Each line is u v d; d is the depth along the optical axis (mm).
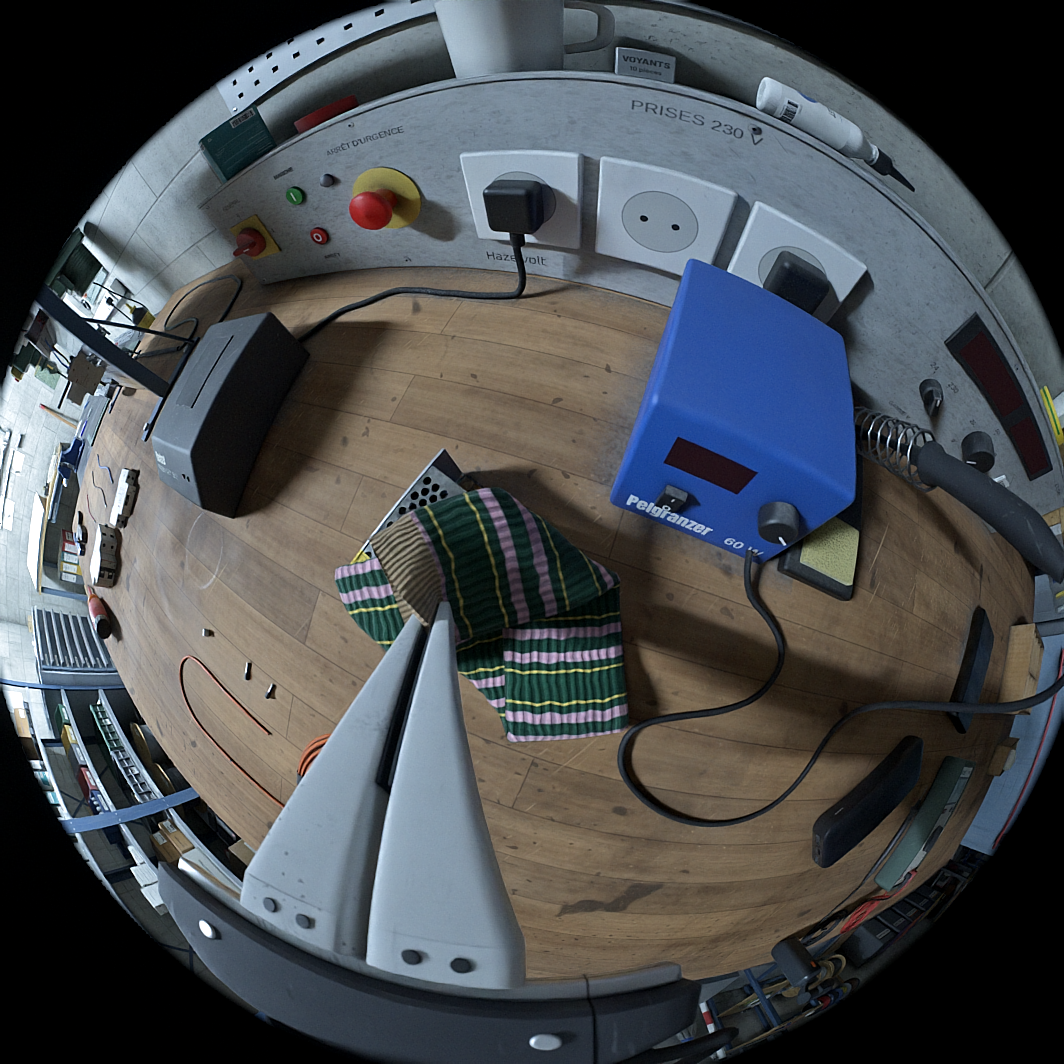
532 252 219
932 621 167
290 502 220
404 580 126
